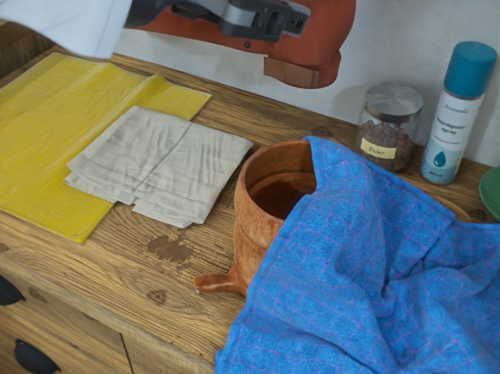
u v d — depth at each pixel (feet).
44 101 2.932
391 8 2.318
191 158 2.530
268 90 2.944
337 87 2.705
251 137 2.688
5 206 2.336
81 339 2.396
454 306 1.787
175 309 1.952
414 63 2.418
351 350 1.665
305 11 1.271
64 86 3.040
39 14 0.805
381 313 1.812
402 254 1.943
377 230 1.768
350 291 1.671
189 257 2.126
